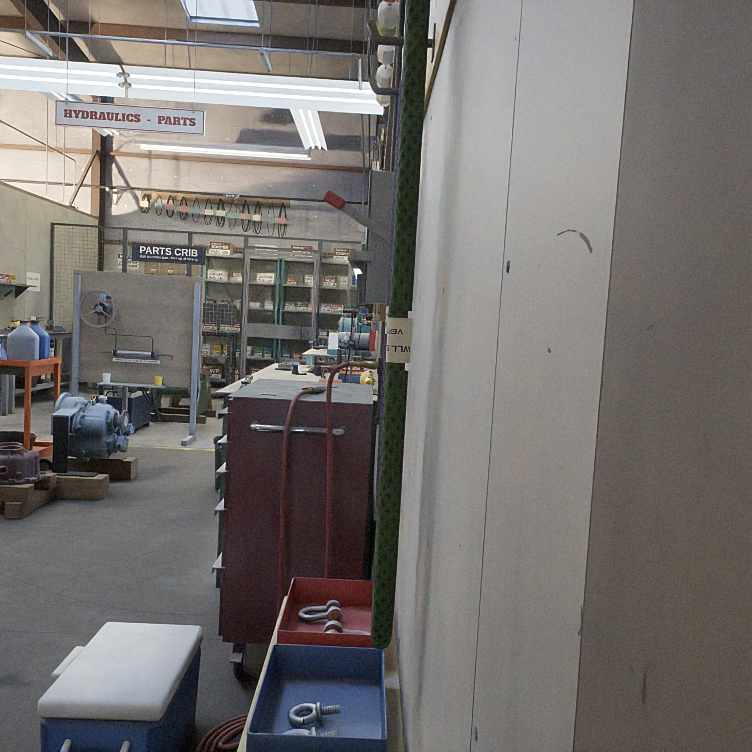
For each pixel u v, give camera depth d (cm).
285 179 1194.6
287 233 1202.3
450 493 69.2
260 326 1012.9
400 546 145.5
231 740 217.4
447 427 74.7
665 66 22.3
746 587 16.0
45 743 180.3
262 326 1012.9
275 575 245.9
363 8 952.1
